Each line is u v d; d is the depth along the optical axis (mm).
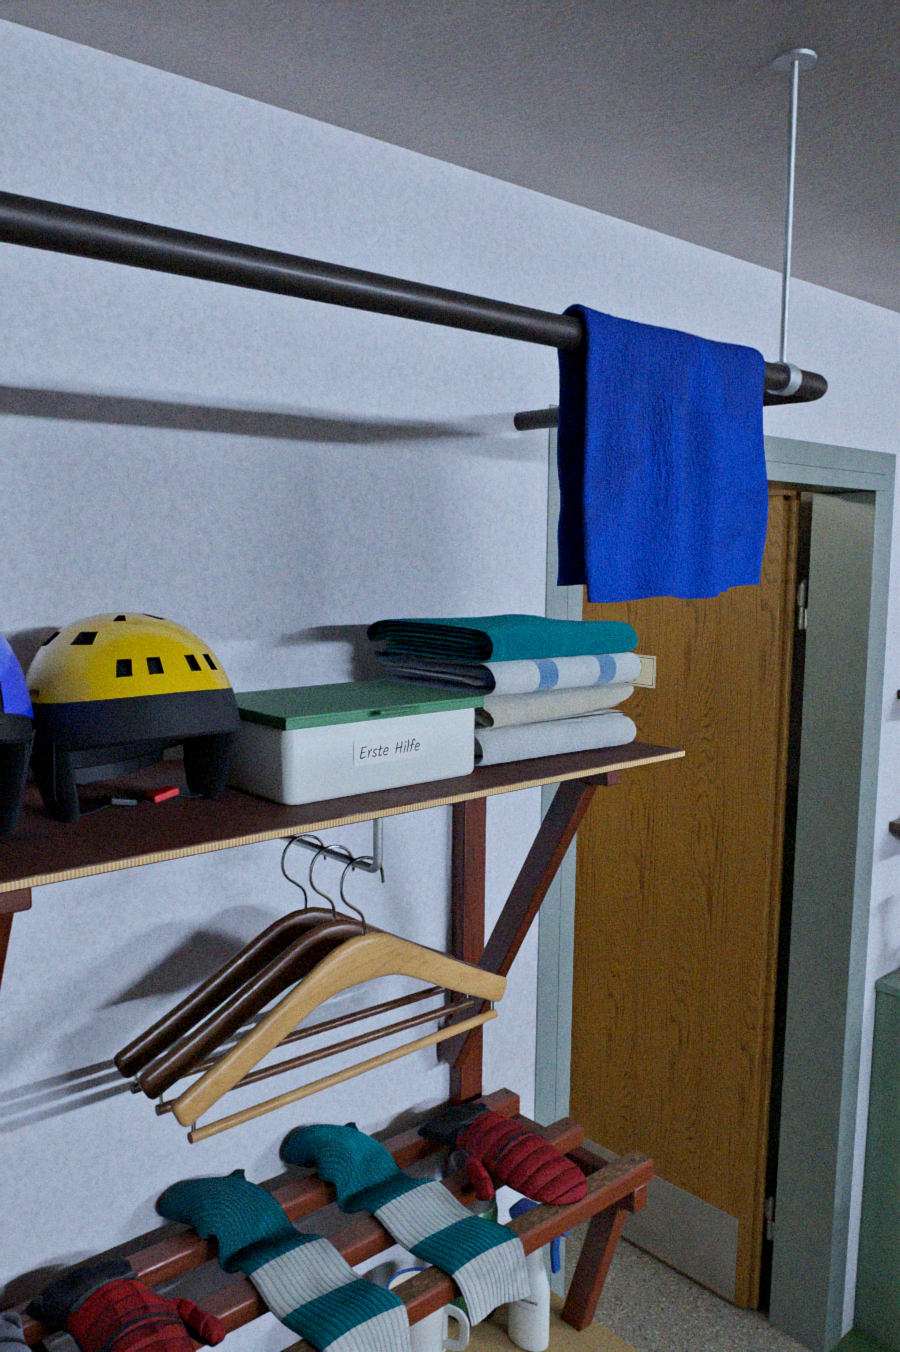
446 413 1436
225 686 959
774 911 2490
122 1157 1218
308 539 1308
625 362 920
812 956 2421
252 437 1243
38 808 982
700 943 2626
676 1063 2706
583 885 2900
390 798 1038
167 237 643
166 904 1226
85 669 904
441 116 1246
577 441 943
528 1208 1414
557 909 1679
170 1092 1252
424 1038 1176
